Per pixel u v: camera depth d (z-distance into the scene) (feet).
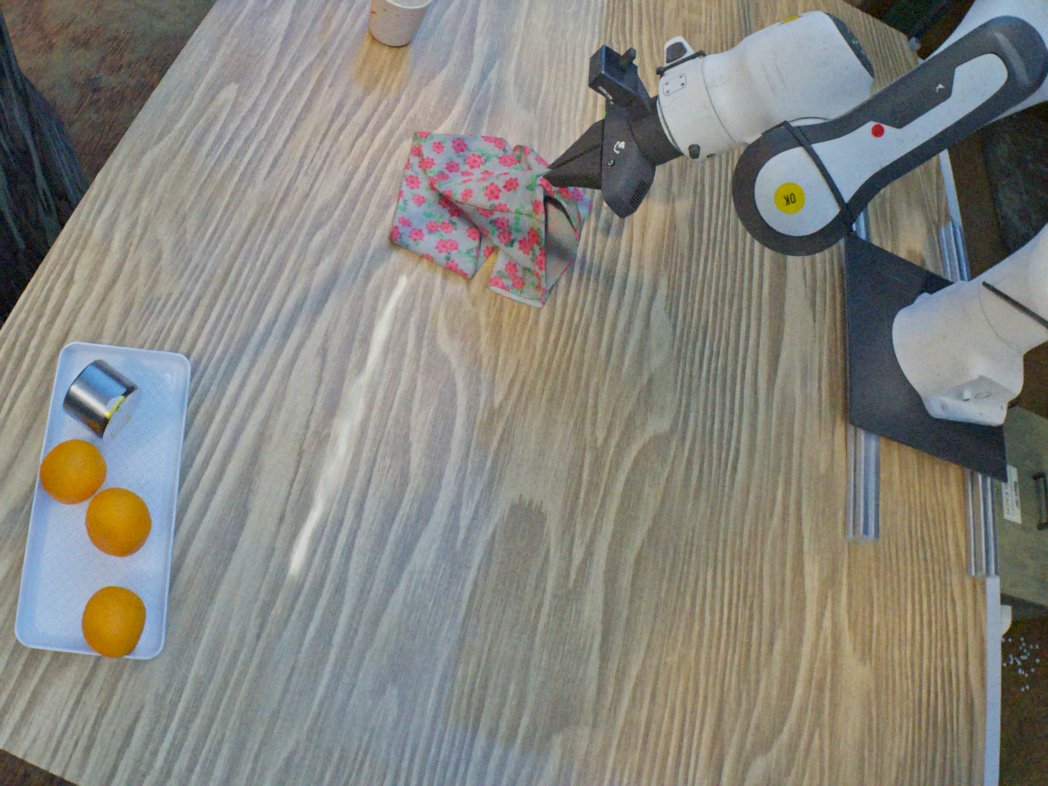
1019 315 2.356
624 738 2.008
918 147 1.543
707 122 2.061
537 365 2.648
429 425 2.449
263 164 2.853
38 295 2.387
